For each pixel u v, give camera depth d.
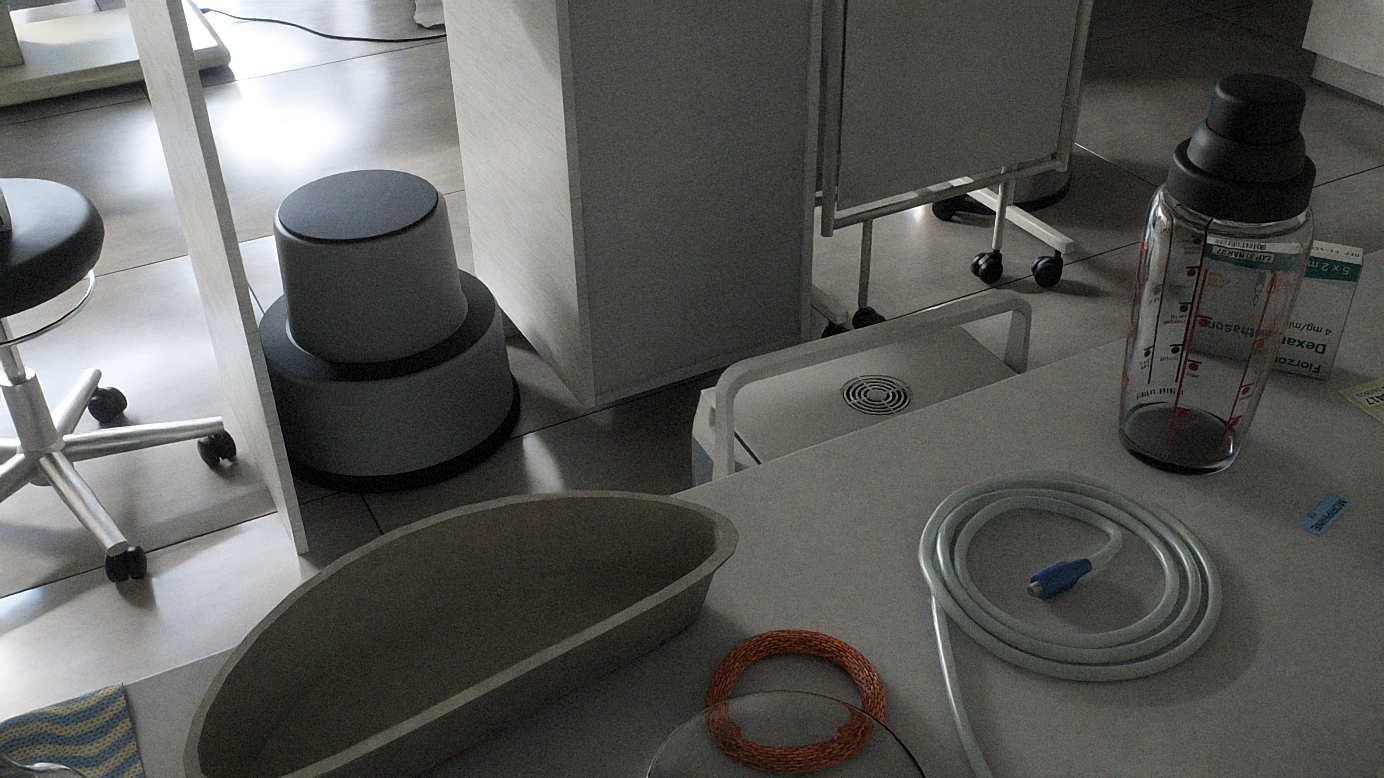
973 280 2.671
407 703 0.583
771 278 2.216
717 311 2.196
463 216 2.941
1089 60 3.622
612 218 2.009
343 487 2.141
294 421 2.123
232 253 1.748
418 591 0.621
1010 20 2.295
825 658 0.600
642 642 0.593
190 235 2.123
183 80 1.622
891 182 2.350
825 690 0.588
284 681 0.573
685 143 2.004
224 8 4.109
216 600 1.956
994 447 0.729
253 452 2.214
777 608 0.630
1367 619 0.617
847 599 0.634
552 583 0.642
